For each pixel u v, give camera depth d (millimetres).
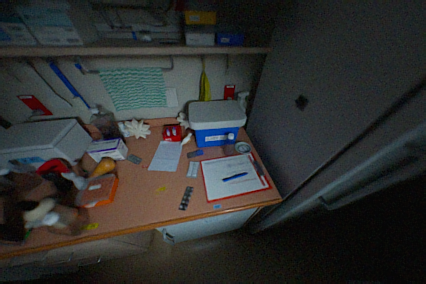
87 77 643
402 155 322
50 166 578
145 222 490
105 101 740
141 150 742
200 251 1083
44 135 584
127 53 425
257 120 805
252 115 864
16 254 420
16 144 542
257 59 731
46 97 671
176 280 962
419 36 222
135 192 570
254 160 708
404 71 242
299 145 503
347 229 1224
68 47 394
